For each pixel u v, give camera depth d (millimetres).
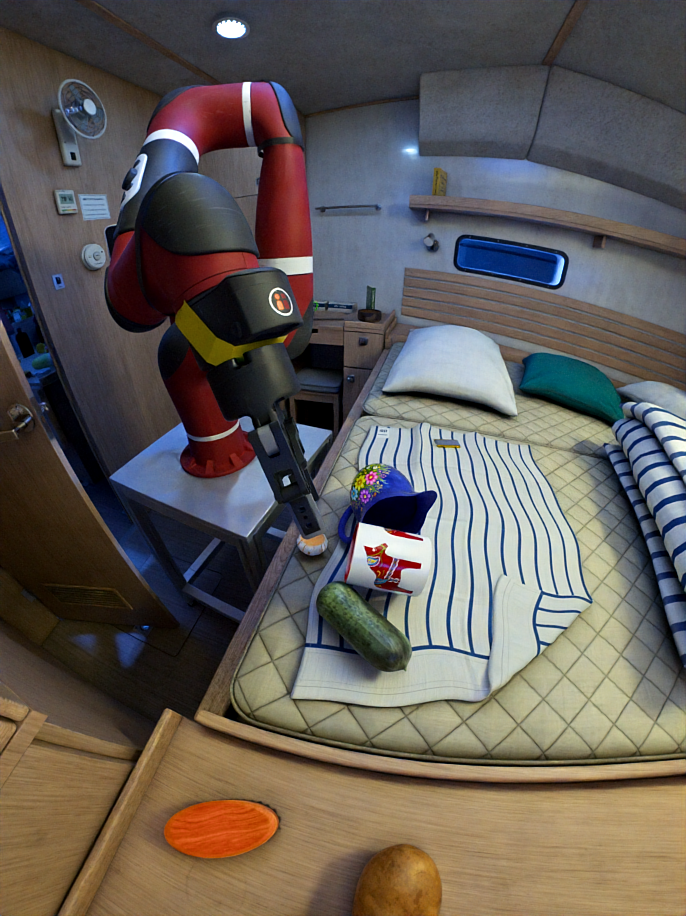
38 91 483
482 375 856
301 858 210
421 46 625
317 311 1760
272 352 248
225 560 1343
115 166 818
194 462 759
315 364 2218
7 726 128
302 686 343
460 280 1433
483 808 240
